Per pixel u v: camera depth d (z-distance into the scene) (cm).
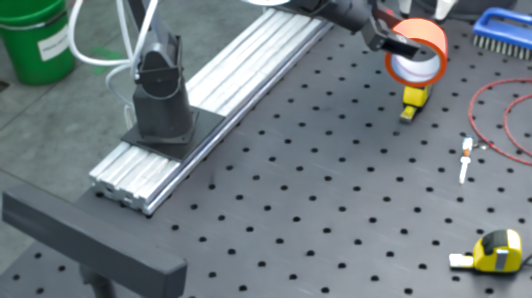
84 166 247.9
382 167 122.8
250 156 126.8
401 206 115.9
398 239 110.8
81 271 56.5
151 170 119.6
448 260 107.1
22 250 220.6
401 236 111.2
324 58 147.2
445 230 111.5
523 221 112.4
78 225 54.3
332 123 132.0
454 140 126.7
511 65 142.3
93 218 55.8
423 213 114.4
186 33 306.2
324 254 109.6
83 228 54.0
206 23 311.0
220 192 120.7
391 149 125.9
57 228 54.9
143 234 114.8
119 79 284.6
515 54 144.1
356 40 151.5
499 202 115.0
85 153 253.0
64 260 111.5
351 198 117.9
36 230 56.2
